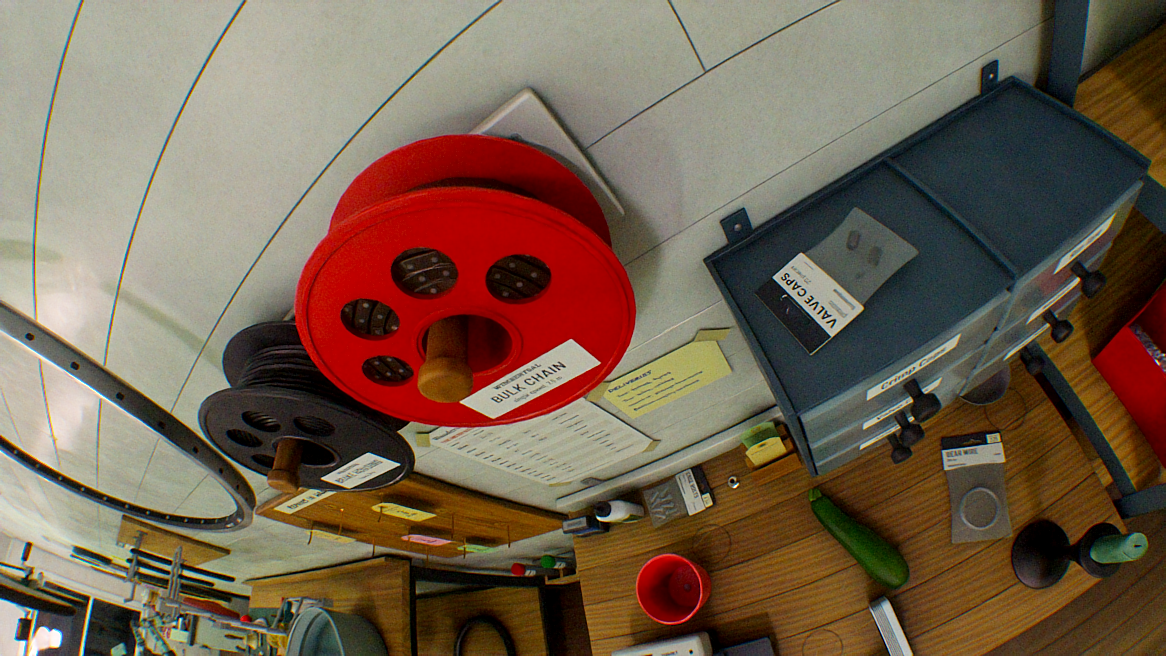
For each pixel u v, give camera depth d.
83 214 0.182
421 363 0.228
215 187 0.212
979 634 0.284
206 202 0.217
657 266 0.341
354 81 0.192
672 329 0.409
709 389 0.518
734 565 0.549
